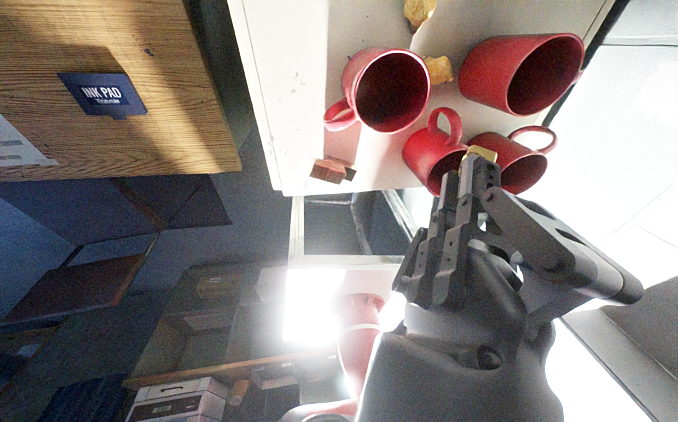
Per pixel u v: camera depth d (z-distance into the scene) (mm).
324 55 268
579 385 311
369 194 1721
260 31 244
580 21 285
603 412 285
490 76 252
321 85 289
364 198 1741
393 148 366
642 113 285
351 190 411
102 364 1623
